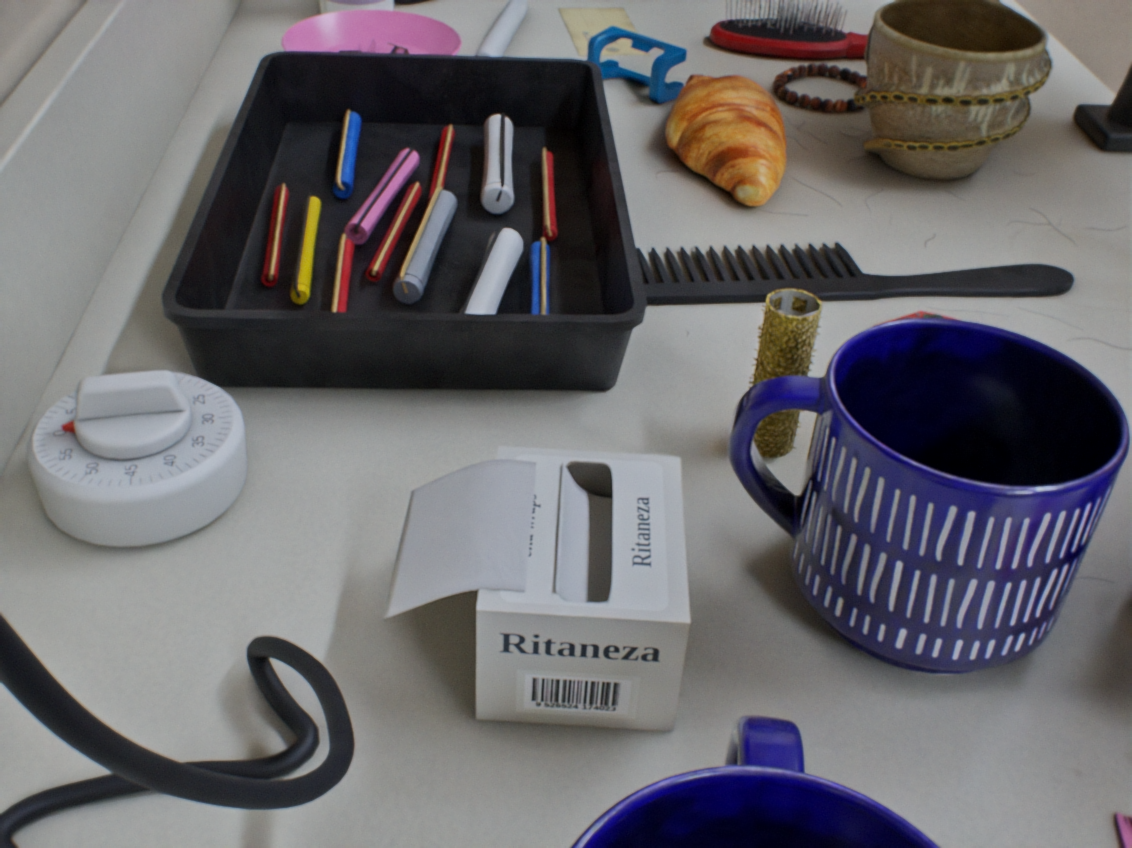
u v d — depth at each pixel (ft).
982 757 1.147
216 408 1.382
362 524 1.367
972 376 1.296
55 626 1.223
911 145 2.089
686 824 0.819
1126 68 6.558
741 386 1.621
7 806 1.055
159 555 1.312
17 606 1.243
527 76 2.203
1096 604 1.319
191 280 1.563
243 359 1.521
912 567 1.120
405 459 1.464
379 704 1.163
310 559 1.318
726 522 1.399
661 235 1.953
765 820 0.824
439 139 2.193
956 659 1.174
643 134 2.270
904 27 2.203
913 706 1.192
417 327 1.481
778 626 1.271
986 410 1.311
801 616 1.284
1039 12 6.344
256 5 2.744
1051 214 2.080
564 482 1.212
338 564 1.314
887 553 1.128
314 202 1.907
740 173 2.026
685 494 1.436
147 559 1.306
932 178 2.158
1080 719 1.189
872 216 2.042
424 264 1.749
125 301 1.719
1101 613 1.309
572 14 2.791
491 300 1.666
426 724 1.147
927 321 1.265
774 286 1.810
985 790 1.116
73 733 0.645
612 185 1.800
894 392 1.315
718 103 2.103
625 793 1.095
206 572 1.295
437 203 1.889
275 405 1.539
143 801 1.065
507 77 2.202
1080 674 1.237
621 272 1.642
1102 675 1.237
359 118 2.182
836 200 2.085
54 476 1.276
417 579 1.131
